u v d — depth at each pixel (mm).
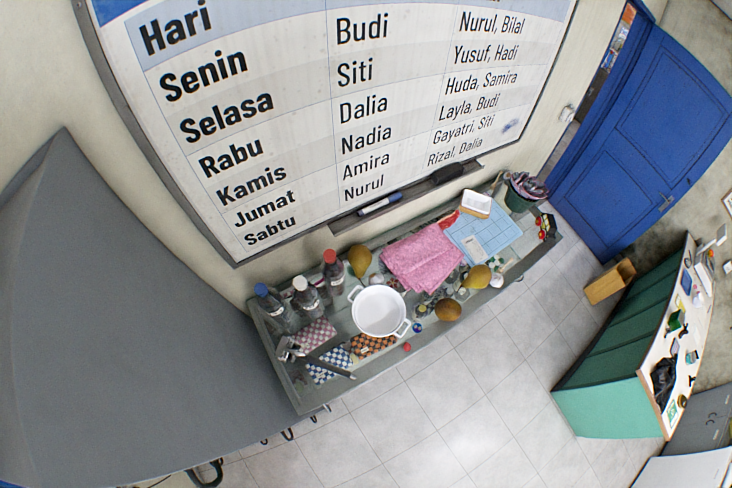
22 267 98
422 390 1581
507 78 618
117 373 188
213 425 320
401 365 1664
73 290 169
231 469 1223
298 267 866
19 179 161
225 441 320
